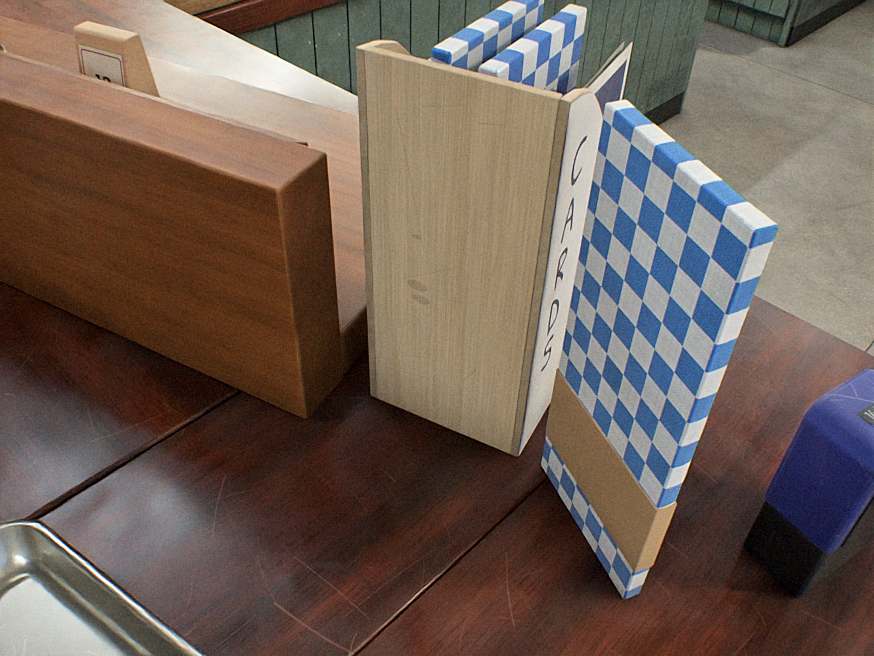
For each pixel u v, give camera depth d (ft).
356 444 1.653
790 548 1.383
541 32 1.286
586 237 1.230
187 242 1.516
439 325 1.515
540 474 1.610
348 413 1.716
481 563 1.455
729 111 10.451
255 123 2.385
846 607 1.406
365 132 1.320
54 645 1.160
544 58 1.299
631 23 8.331
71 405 1.706
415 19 5.991
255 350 1.625
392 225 1.417
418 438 1.670
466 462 1.627
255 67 2.978
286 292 1.462
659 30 8.849
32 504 1.515
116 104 1.519
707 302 0.984
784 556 1.403
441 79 1.190
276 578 1.419
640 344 1.155
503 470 1.615
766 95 10.857
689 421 1.084
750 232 0.881
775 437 1.701
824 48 12.191
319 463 1.614
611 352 1.241
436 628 1.359
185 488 1.557
